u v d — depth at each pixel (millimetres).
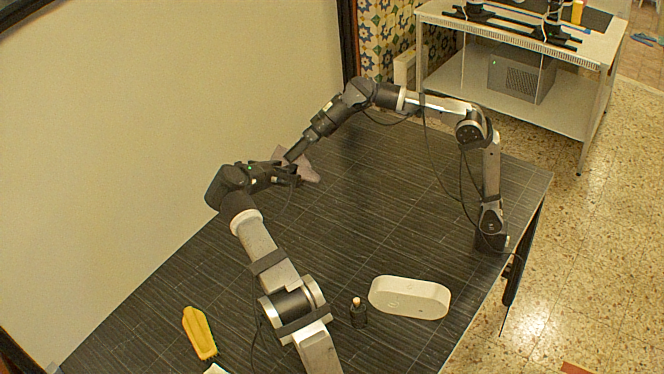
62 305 1048
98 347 1130
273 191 1528
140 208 1191
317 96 1676
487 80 2827
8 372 999
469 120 1014
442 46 3464
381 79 2925
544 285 2093
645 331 1861
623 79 3433
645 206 2407
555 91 2844
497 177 1118
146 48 1009
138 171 1141
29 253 917
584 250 2219
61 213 970
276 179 944
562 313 1979
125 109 1031
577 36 2290
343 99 1021
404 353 1107
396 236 1368
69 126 910
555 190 2529
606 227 2316
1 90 721
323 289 1251
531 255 2222
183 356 1117
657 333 1844
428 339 1130
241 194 817
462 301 1201
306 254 1338
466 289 1227
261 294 1247
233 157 1437
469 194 1474
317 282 1268
